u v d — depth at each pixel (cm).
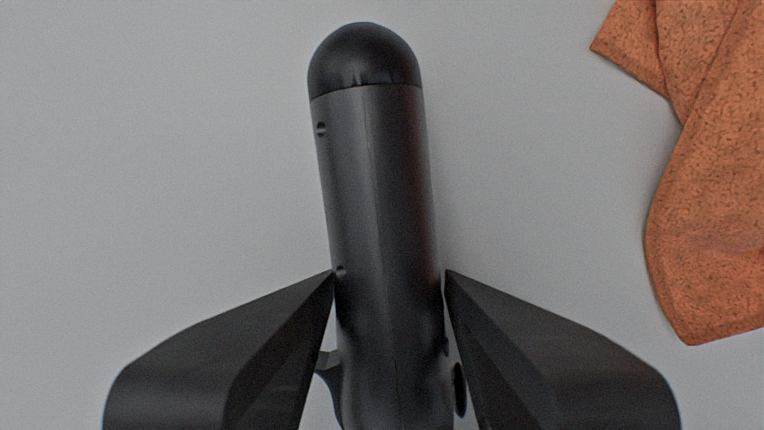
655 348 16.1
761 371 16.2
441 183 15.5
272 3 14.9
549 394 6.9
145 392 6.9
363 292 12.2
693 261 15.5
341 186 12.2
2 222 15.7
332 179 12.4
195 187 15.6
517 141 15.3
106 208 15.6
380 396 12.1
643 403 6.7
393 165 12.0
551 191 15.5
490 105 15.2
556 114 15.2
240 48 15.0
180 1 14.9
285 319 9.6
